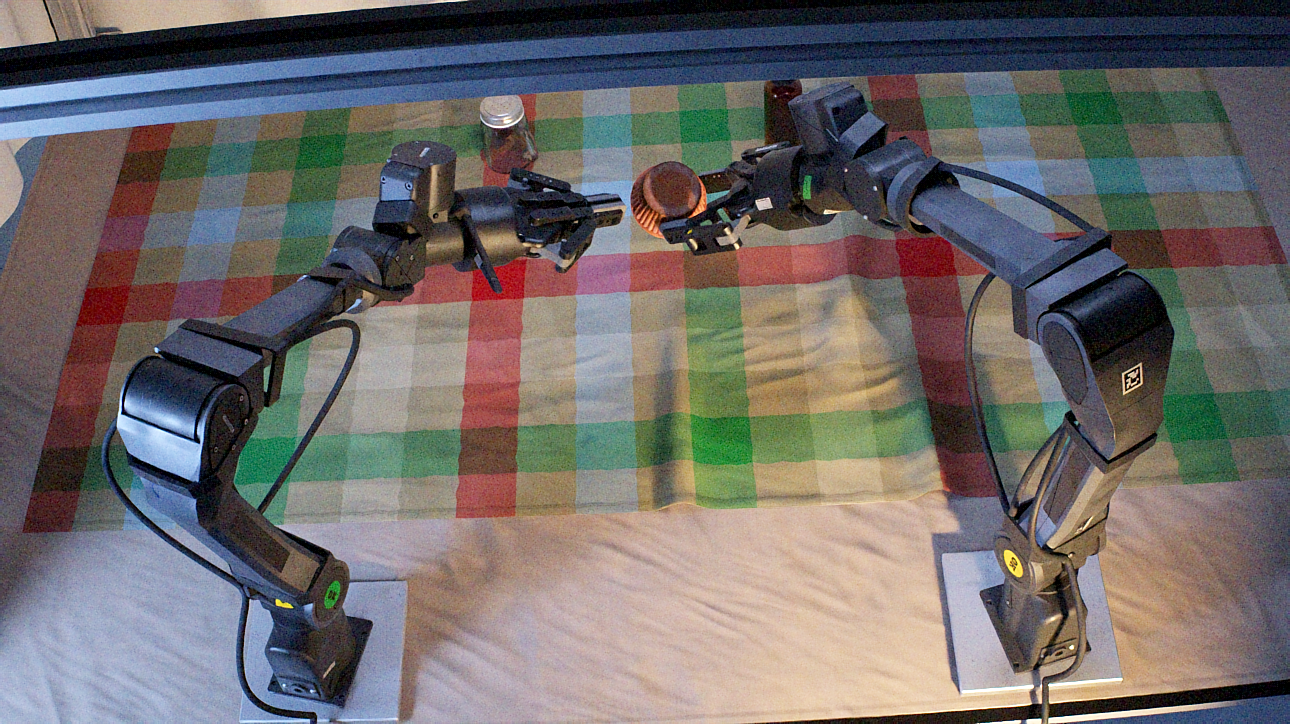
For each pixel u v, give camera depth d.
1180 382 1.682
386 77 0.890
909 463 1.631
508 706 1.480
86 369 1.769
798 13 0.869
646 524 1.603
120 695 1.499
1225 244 1.807
